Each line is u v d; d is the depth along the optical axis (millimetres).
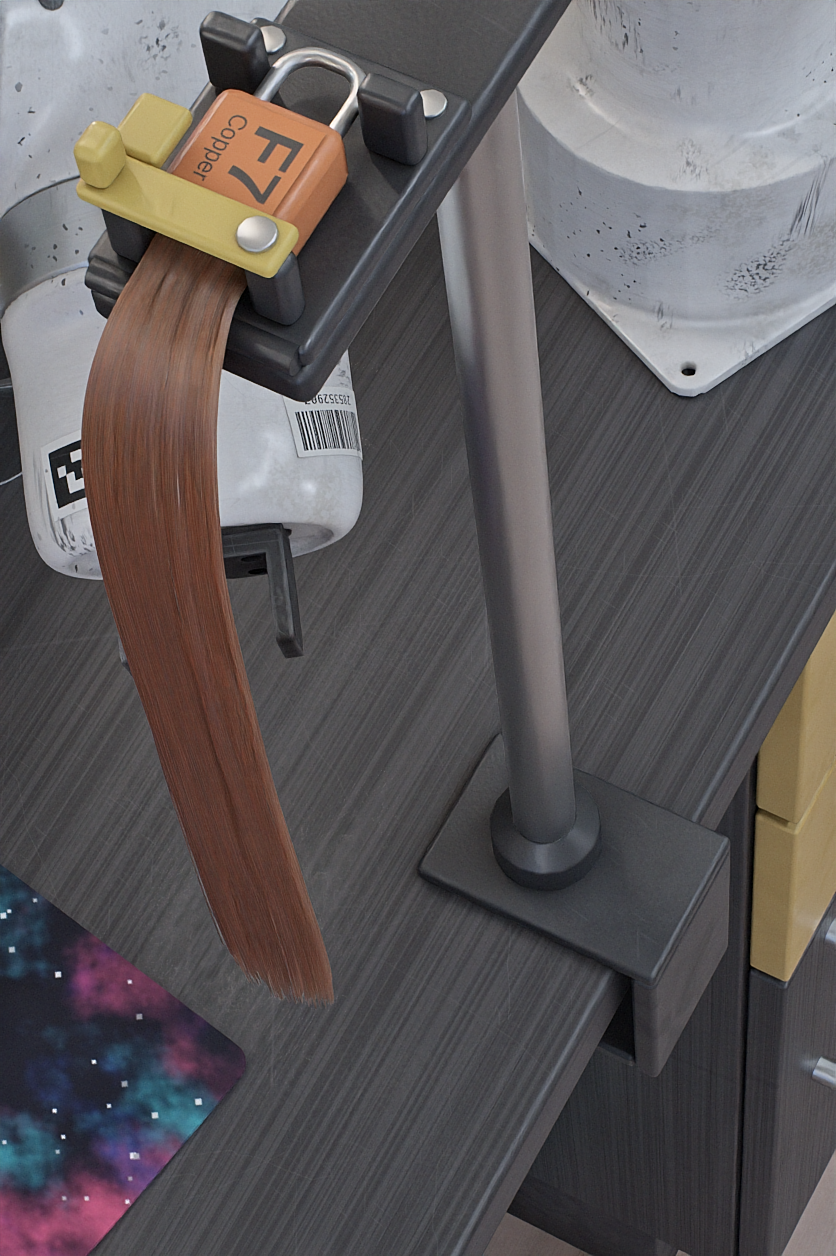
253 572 701
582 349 995
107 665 956
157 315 517
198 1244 870
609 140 938
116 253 530
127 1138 884
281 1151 880
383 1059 890
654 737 930
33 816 934
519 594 760
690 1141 1444
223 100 525
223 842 658
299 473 678
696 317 986
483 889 905
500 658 796
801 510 962
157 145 514
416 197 534
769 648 941
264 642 955
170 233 508
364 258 526
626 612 950
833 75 939
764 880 1148
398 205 531
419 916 910
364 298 532
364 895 914
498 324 656
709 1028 1303
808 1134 1487
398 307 1008
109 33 679
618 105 939
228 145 521
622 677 940
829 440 972
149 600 568
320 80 544
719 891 923
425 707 941
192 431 524
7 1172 882
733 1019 1279
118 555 557
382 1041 893
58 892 922
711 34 897
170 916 916
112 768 940
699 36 898
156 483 534
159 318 517
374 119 525
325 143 520
